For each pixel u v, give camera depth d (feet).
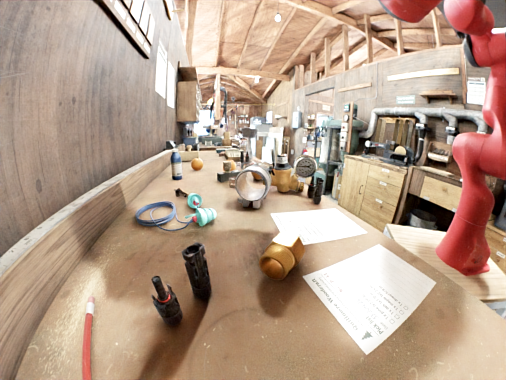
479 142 0.787
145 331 0.332
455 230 1.037
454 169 3.795
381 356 0.268
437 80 4.006
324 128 9.412
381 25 7.160
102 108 0.989
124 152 1.448
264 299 0.495
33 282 0.227
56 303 0.284
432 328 0.287
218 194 1.391
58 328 0.216
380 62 6.338
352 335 0.349
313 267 0.636
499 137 0.583
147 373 0.225
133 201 1.165
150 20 1.379
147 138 2.120
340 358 0.292
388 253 0.677
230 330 0.384
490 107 0.646
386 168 5.382
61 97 0.536
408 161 5.346
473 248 0.827
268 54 12.362
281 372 0.275
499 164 0.600
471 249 0.843
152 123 2.304
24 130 0.329
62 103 0.555
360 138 8.656
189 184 1.622
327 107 16.742
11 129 0.254
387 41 8.737
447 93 3.563
